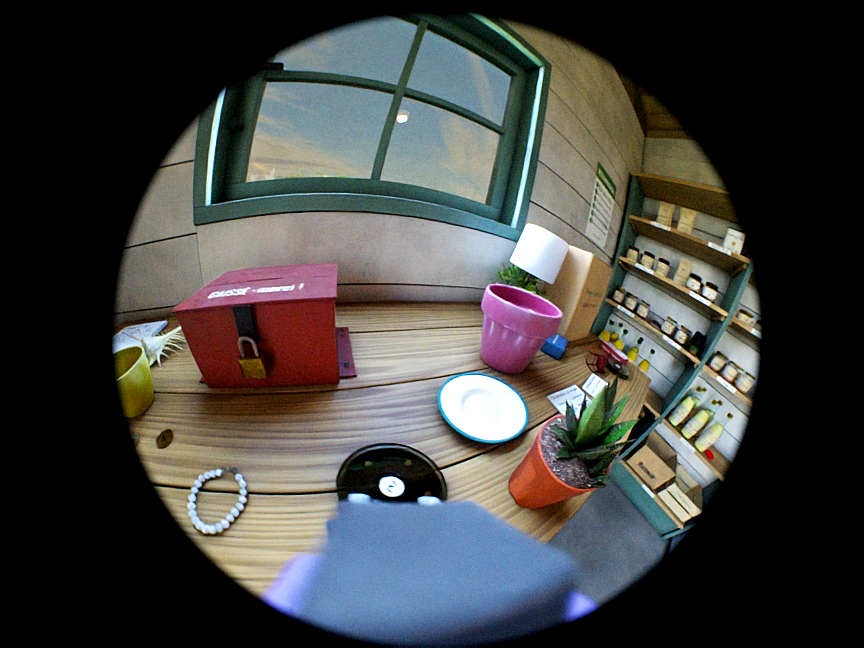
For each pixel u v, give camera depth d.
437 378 0.310
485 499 0.152
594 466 0.096
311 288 0.206
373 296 0.507
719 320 0.367
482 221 0.502
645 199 0.740
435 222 0.469
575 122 0.384
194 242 0.207
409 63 0.209
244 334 0.158
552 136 0.408
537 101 0.312
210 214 0.199
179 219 0.159
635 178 0.605
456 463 0.193
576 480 0.099
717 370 0.359
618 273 0.975
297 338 0.200
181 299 0.235
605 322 1.234
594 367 0.427
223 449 0.110
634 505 0.598
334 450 0.171
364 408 0.232
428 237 0.484
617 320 1.172
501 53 0.214
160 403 0.093
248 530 0.063
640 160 0.617
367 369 0.295
